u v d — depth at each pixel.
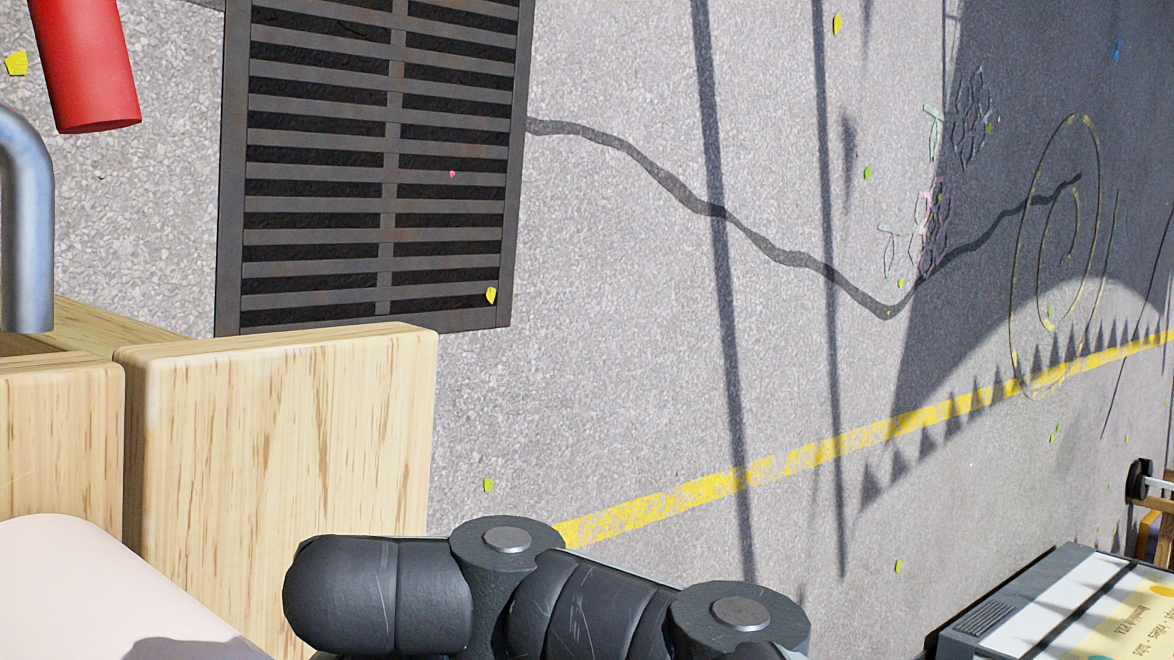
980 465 3.133
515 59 1.454
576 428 1.691
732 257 1.947
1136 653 2.986
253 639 0.333
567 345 1.640
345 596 0.148
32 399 0.269
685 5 1.718
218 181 1.157
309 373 0.332
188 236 1.142
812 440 2.305
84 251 1.061
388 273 1.352
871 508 2.599
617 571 0.150
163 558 0.305
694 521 2.001
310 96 1.223
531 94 1.491
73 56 0.446
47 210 0.308
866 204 2.309
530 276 1.552
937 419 2.818
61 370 0.275
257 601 0.332
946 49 2.481
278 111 1.195
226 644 0.227
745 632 0.138
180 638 0.225
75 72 0.447
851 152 2.219
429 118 1.358
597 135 1.609
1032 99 2.950
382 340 0.352
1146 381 4.505
